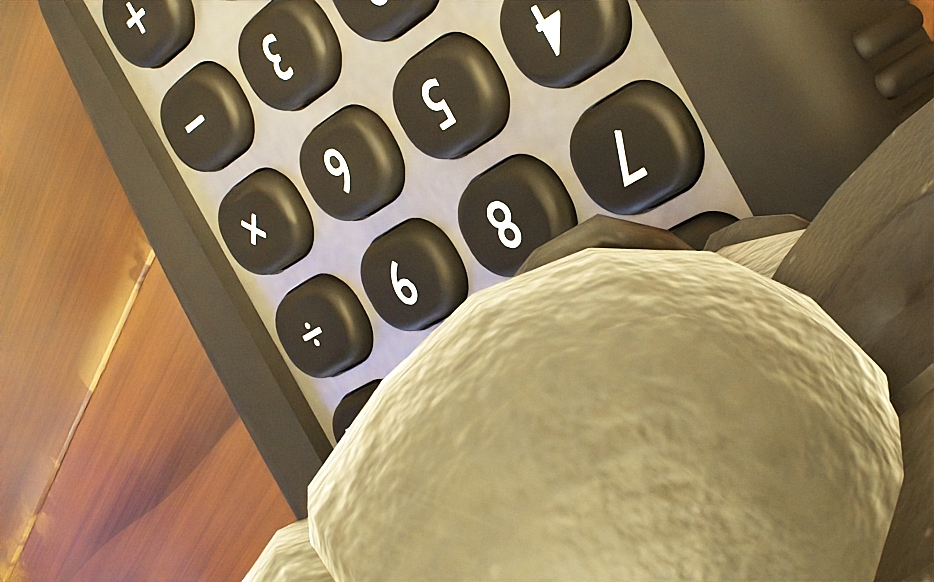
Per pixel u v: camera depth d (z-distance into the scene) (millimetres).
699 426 51
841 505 52
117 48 173
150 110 177
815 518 51
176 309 210
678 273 56
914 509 52
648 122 135
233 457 214
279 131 166
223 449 215
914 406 56
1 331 237
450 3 146
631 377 52
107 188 210
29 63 210
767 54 126
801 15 125
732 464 51
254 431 182
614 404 51
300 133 164
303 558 56
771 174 130
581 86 141
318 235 168
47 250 223
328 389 176
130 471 230
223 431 213
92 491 238
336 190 161
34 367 235
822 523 51
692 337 53
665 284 55
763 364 53
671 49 131
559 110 143
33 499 249
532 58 140
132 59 172
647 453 51
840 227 68
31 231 224
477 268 156
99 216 213
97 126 180
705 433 51
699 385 52
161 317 213
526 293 56
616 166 139
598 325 54
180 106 170
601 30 135
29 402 240
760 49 126
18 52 211
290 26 156
